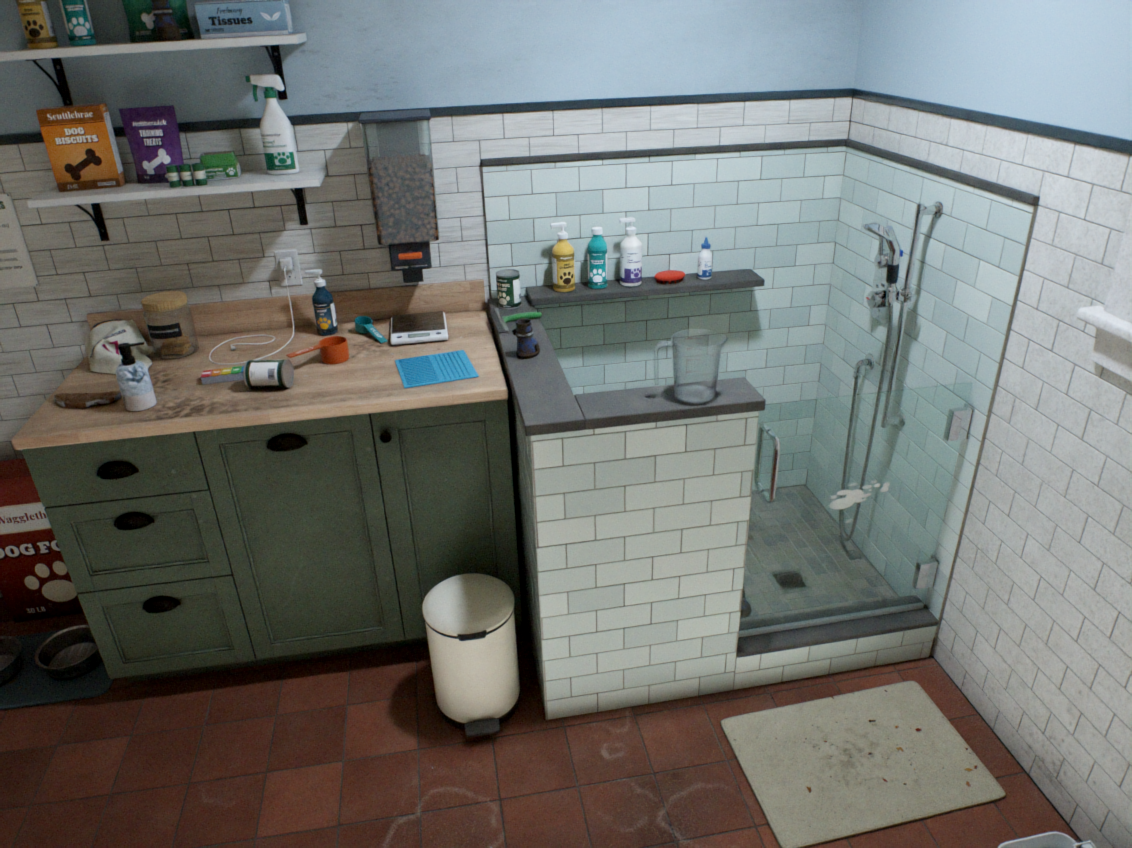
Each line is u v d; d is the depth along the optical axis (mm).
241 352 2395
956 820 1964
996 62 1914
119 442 2018
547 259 2628
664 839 1951
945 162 2153
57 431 1969
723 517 2078
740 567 2166
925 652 2449
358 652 2559
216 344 2460
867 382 2662
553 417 1877
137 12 2037
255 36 2066
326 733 2271
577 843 1949
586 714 2309
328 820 2022
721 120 2536
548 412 1900
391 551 2328
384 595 2368
